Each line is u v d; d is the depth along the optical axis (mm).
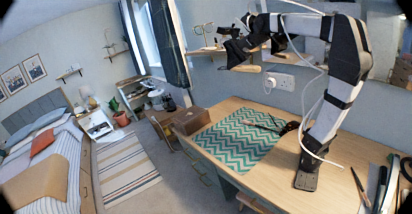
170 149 1465
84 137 1703
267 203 324
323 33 172
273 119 615
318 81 467
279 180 346
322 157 304
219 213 807
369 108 324
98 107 1833
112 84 2120
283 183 333
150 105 2509
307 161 322
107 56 1758
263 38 373
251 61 682
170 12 718
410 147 182
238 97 886
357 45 121
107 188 1080
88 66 1757
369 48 133
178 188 1066
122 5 1336
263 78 679
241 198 559
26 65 1042
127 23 1488
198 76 1162
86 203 751
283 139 494
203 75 1098
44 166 640
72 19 1287
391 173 152
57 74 1457
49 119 1242
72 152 1098
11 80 911
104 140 1904
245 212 777
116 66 2059
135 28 1780
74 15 1277
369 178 220
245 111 721
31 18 708
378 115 297
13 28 586
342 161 320
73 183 781
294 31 242
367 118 341
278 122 588
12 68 877
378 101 285
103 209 851
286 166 384
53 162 703
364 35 127
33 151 773
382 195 146
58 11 979
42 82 1317
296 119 580
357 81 148
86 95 1677
